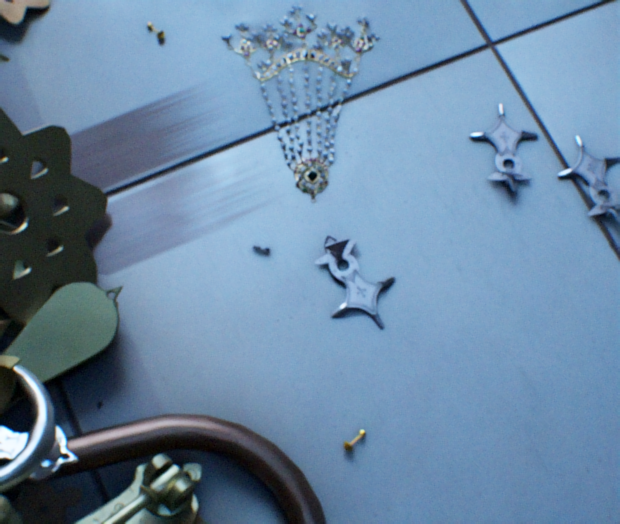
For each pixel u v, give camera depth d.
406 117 0.830
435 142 0.823
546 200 0.807
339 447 0.730
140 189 0.799
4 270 0.725
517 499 0.720
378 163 0.814
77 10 0.860
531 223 0.799
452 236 0.793
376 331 0.763
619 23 0.873
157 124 0.821
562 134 0.829
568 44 0.862
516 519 0.714
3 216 0.783
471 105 0.837
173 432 0.700
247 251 0.783
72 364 0.714
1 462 0.684
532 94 0.842
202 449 0.706
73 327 0.723
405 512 0.714
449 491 0.721
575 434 0.738
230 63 0.844
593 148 0.826
